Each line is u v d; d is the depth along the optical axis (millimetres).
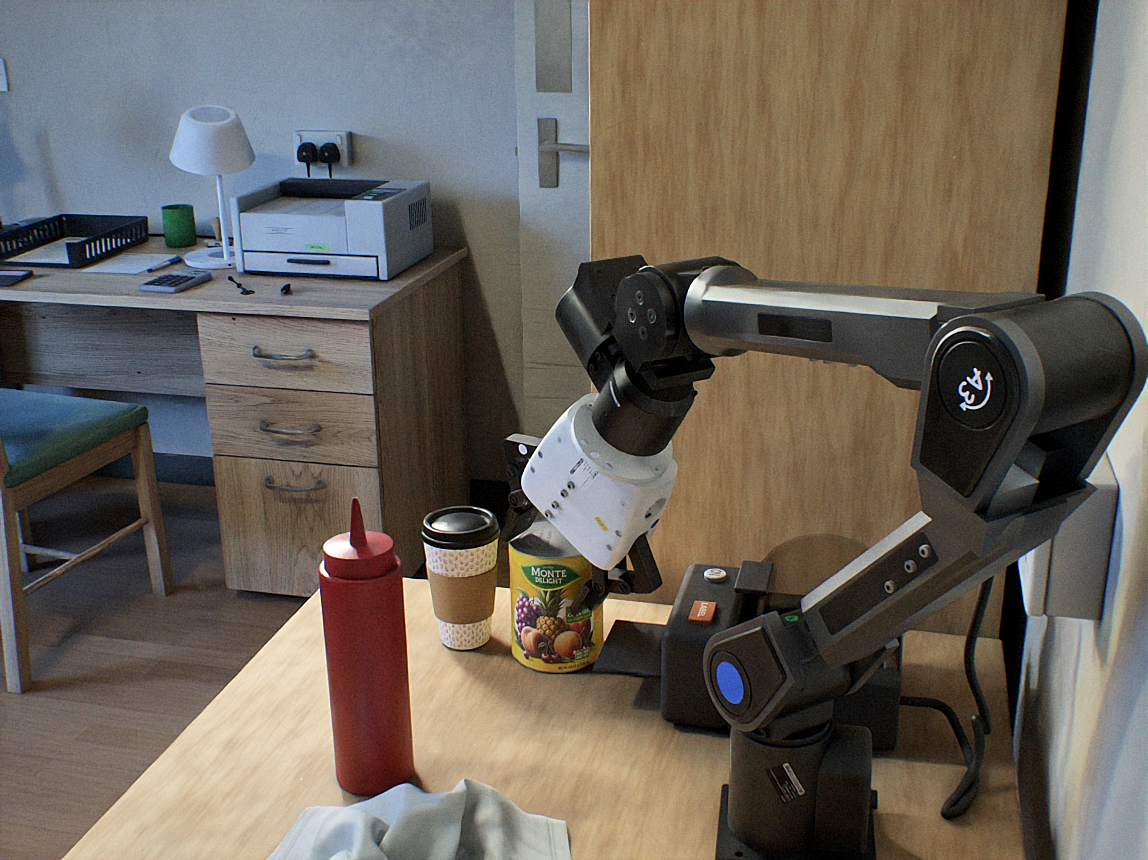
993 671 1057
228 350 2947
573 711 1009
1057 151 1169
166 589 3196
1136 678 646
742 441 1138
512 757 952
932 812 885
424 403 3208
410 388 3108
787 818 828
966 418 602
